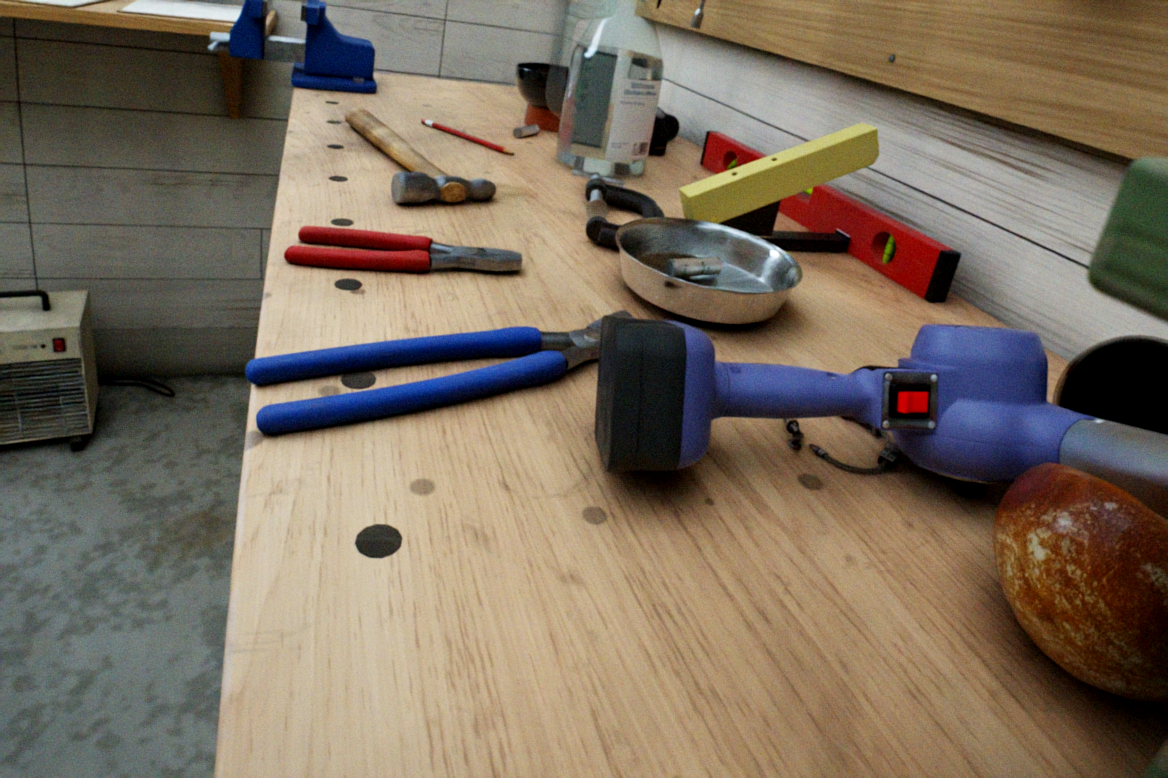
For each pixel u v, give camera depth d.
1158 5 0.498
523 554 0.282
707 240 0.621
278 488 0.288
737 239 0.615
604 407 0.331
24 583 1.089
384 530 0.279
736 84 1.064
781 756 0.216
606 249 0.632
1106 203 0.554
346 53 1.089
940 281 0.643
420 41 1.666
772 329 0.534
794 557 0.307
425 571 0.264
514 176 0.798
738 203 0.677
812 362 0.493
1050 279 0.598
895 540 0.328
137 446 1.454
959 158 0.692
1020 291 0.625
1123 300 0.088
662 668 0.242
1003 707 0.245
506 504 0.308
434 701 0.214
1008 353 0.341
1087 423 0.306
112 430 1.481
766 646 0.258
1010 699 0.249
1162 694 0.228
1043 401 0.346
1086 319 0.566
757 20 0.980
